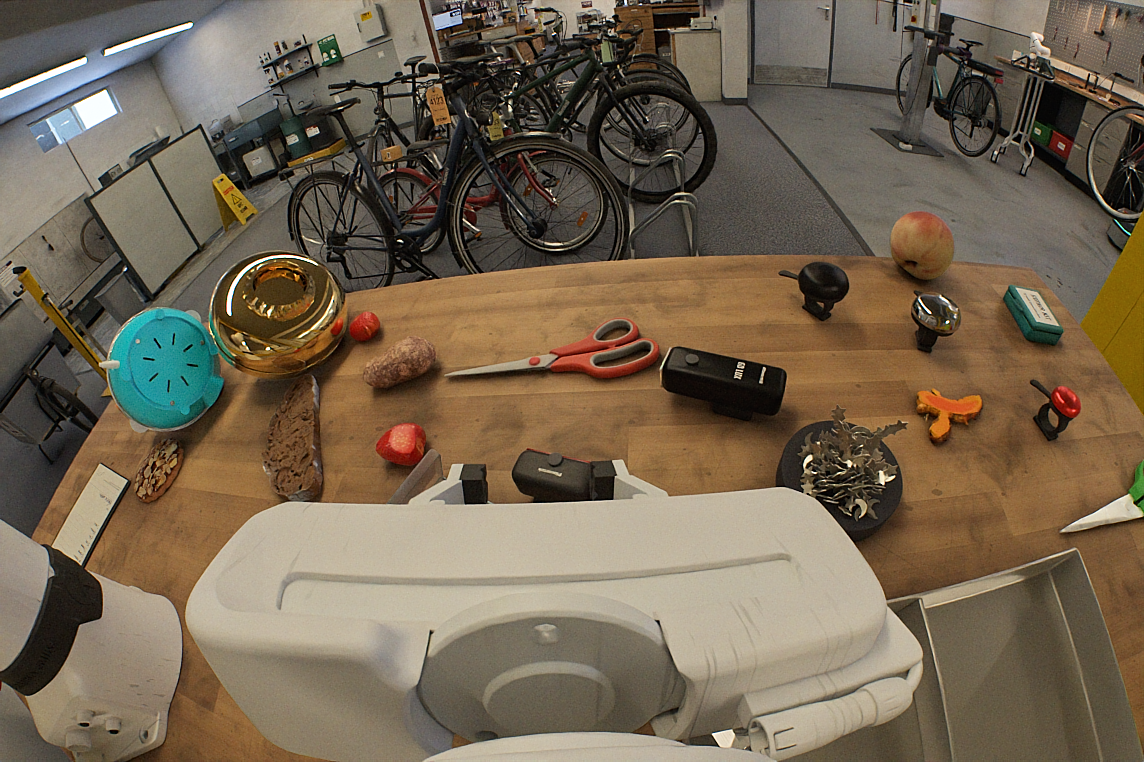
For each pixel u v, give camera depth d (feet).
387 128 7.495
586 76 6.110
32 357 4.440
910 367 1.235
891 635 0.332
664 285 1.638
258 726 0.256
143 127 12.743
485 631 0.267
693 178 7.179
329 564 0.347
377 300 1.861
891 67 13.246
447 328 1.635
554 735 0.185
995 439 1.016
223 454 1.357
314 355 1.489
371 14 12.561
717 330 1.442
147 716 0.672
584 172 6.093
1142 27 4.400
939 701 0.572
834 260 1.648
